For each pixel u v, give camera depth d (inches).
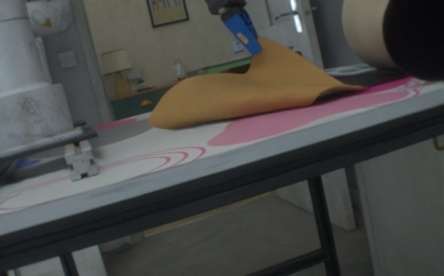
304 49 89.66
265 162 20.53
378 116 21.34
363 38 31.09
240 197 20.34
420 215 53.14
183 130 30.69
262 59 32.99
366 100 24.27
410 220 55.15
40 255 18.42
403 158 53.60
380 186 59.38
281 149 20.25
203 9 181.93
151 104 165.20
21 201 19.41
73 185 20.25
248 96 28.28
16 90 26.49
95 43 172.29
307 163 21.38
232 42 185.67
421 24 23.80
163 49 178.91
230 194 20.22
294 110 27.23
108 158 26.10
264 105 27.99
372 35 30.25
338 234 91.97
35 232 18.32
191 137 26.40
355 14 31.16
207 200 19.99
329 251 64.58
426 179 50.67
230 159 19.71
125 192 18.72
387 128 21.96
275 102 27.56
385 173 57.67
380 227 61.65
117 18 173.77
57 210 18.10
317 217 64.76
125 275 97.38
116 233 19.12
